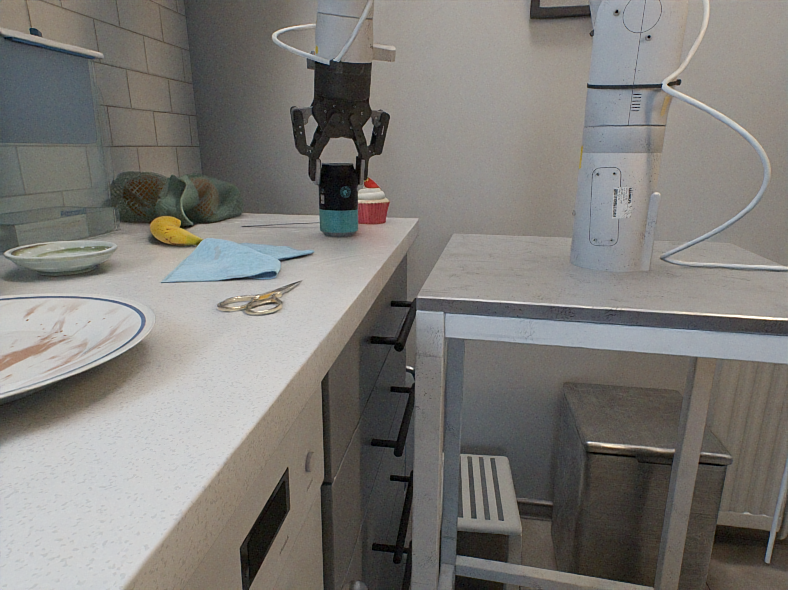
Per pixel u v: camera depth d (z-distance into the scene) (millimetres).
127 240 730
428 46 1229
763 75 1153
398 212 1343
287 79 1295
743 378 1233
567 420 1266
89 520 193
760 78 1155
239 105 1329
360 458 629
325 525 512
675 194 1239
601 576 1144
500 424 1462
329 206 758
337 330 408
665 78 590
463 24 1207
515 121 1246
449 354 962
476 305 532
